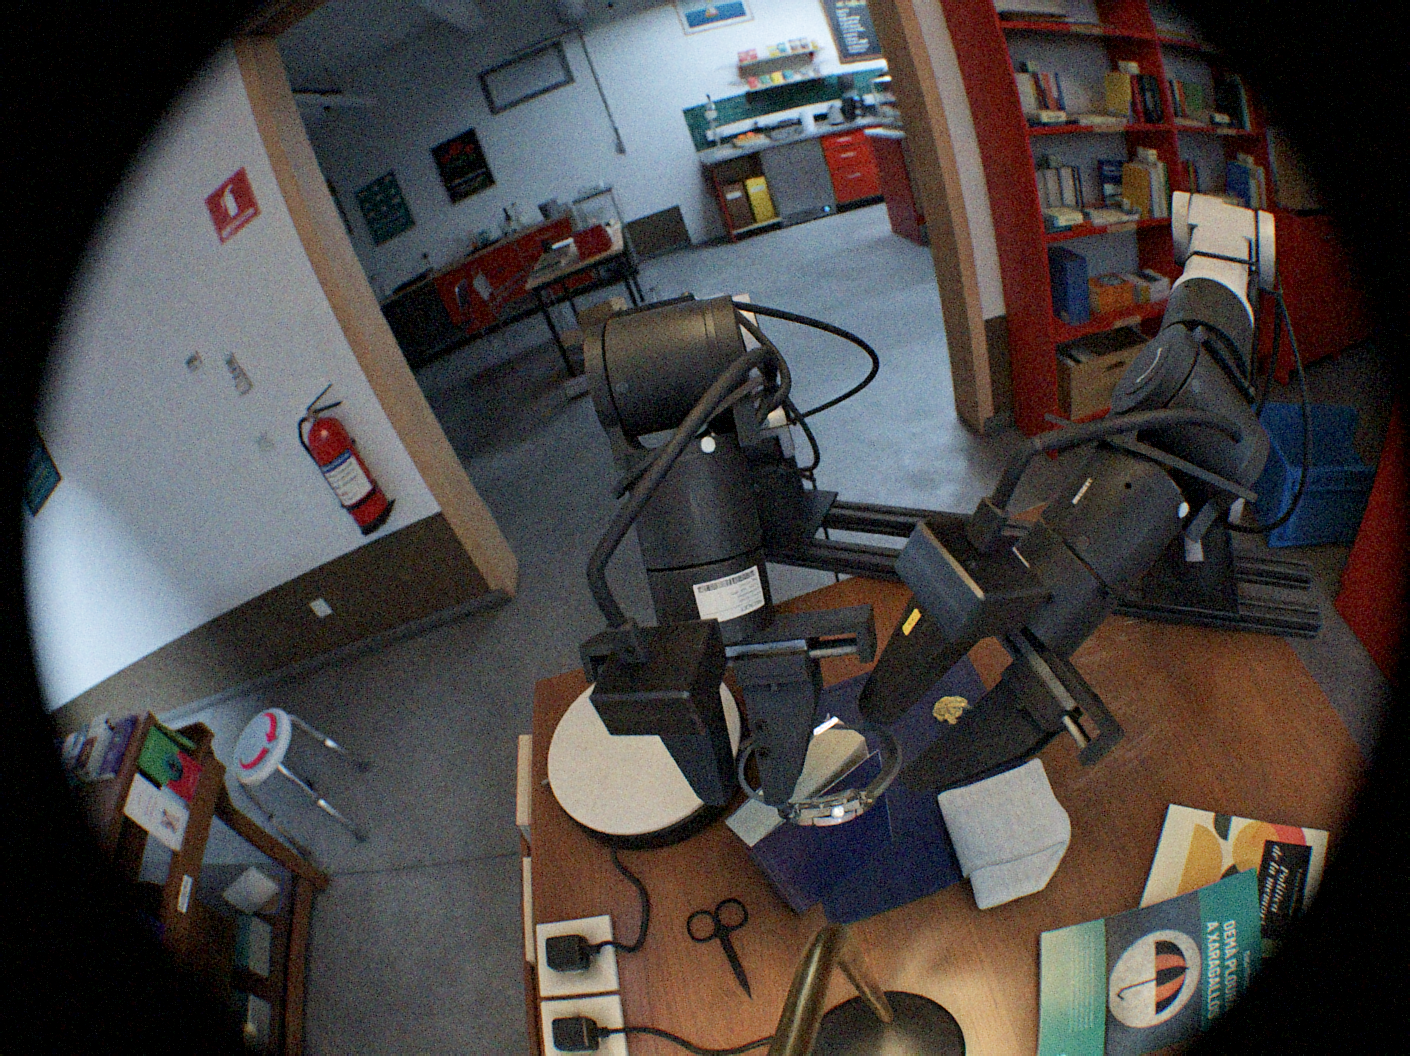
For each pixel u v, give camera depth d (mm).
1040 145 1718
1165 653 560
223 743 2322
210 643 2367
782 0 4742
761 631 297
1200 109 1453
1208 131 1394
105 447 1688
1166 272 1863
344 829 1774
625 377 276
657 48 4947
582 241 3630
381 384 1896
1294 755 394
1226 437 205
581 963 481
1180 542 555
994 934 423
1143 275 1899
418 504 2197
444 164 5251
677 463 279
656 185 5850
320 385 1855
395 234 5559
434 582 2393
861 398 2878
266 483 2007
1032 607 222
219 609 2282
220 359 1686
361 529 2032
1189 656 543
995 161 1674
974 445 2373
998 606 209
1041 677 249
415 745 2016
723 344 270
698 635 249
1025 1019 349
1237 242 262
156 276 1414
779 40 5034
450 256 5865
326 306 1706
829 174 5500
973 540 225
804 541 832
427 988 1262
